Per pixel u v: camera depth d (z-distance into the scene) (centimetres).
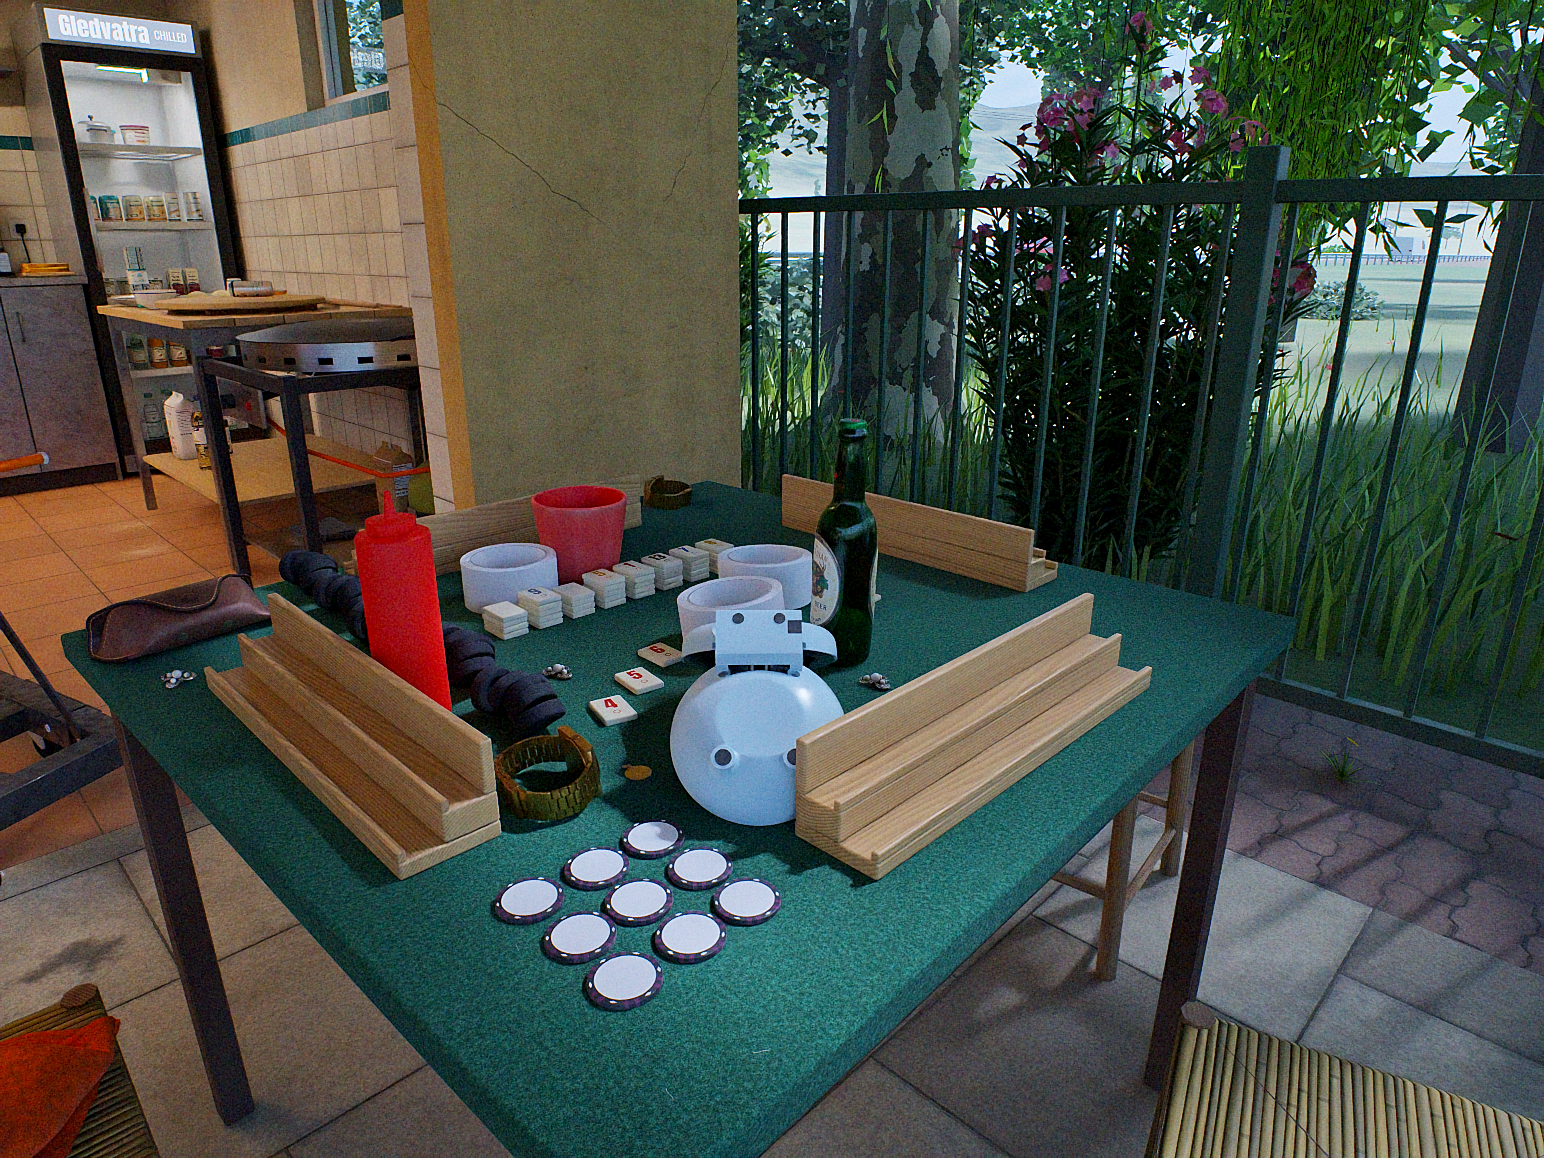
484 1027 47.0
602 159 211.4
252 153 409.1
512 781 64.3
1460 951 142.6
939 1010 132.5
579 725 76.9
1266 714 216.6
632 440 235.6
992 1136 113.3
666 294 232.6
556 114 201.0
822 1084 46.0
